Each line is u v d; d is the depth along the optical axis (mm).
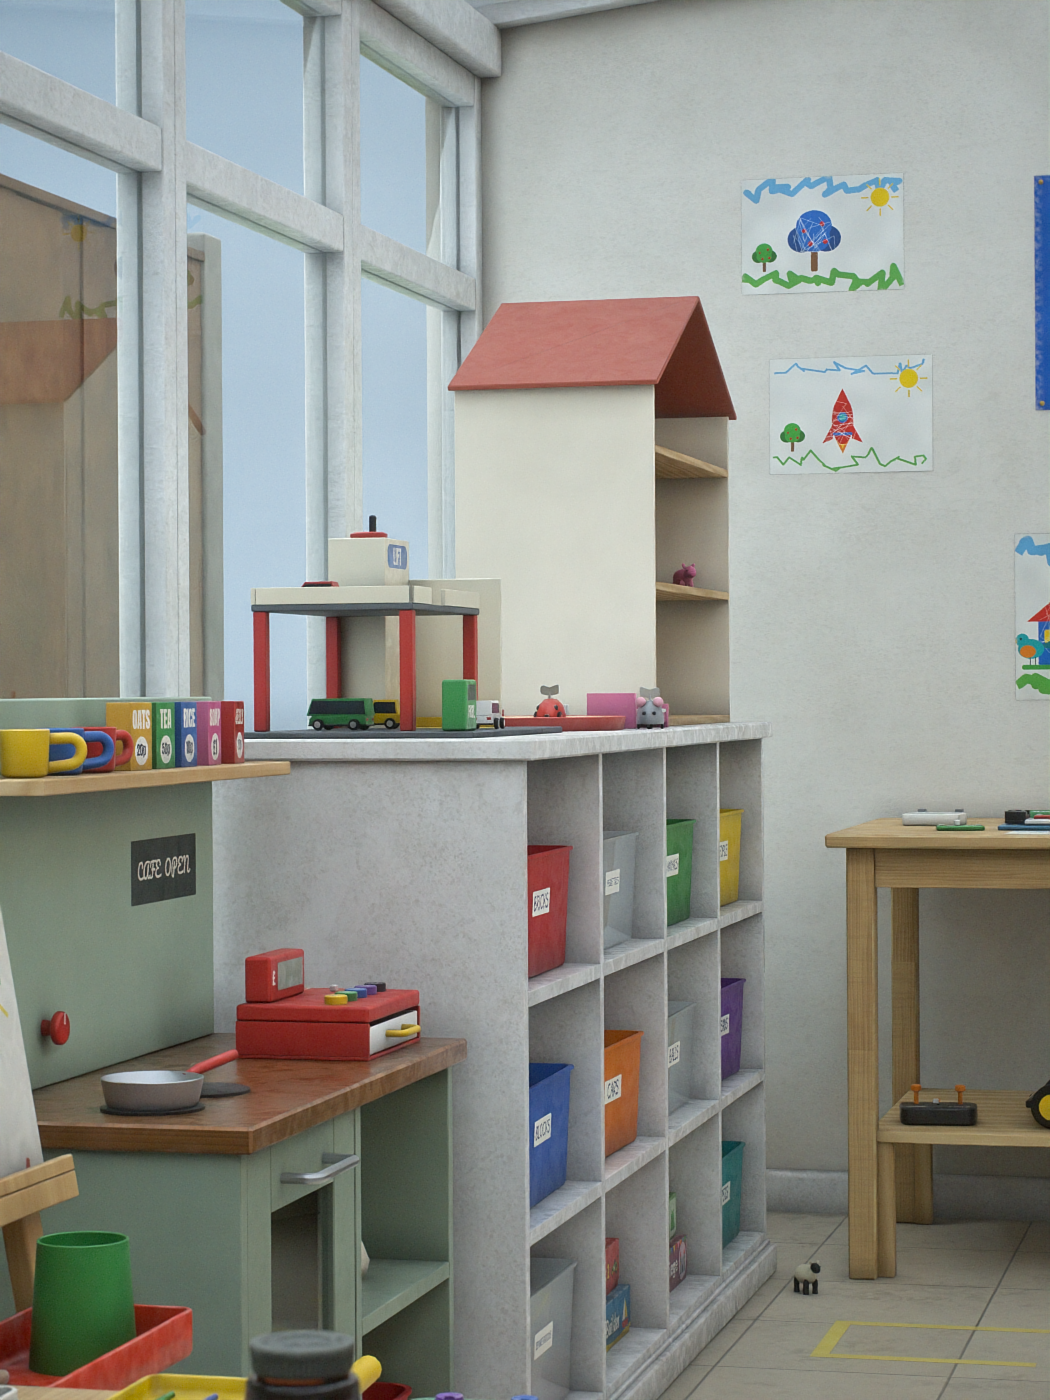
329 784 3626
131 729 3202
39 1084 3123
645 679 4546
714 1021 4727
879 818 5619
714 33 5746
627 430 4551
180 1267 2866
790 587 5715
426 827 3598
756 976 5107
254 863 3649
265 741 3633
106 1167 2884
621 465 4553
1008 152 5615
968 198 5633
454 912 3590
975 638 5633
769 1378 4331
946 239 5643
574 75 5811
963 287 5636
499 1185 3578
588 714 4411
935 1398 4202
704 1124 4731
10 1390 1697
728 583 5116
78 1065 3222
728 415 5126
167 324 4244
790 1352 4499
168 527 4243
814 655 5705
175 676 4266
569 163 5814
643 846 4344
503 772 3575
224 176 4475
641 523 4546
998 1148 5626
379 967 3612
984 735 5629
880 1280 5040
